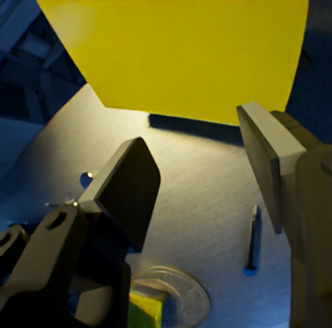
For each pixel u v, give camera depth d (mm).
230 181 297
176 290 316
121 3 127
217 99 186
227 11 108
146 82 203
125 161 56
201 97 193
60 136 422
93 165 385
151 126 343
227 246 295
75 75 1368
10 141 1404
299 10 84
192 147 318
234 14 107
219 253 299
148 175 68
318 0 234
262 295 269
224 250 296
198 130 315
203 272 306
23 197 478
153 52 164
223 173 301
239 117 58
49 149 435
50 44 1002
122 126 363
